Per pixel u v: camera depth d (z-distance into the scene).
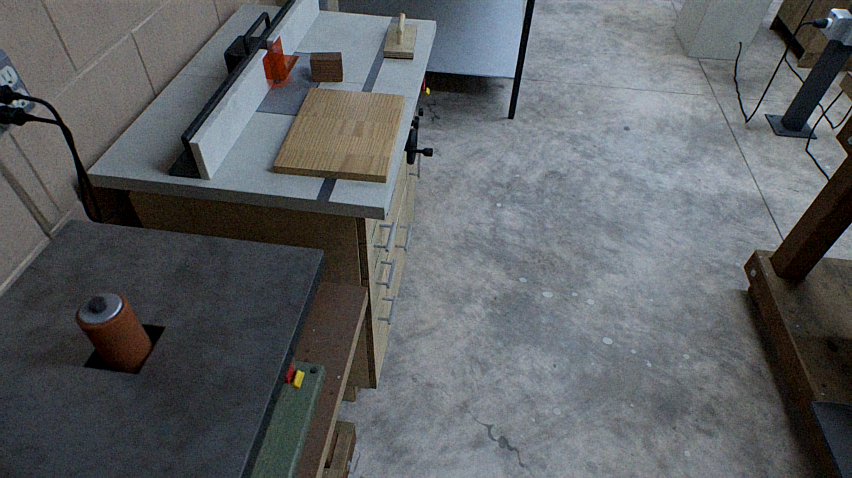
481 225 2.281
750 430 1.677
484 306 1.979
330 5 2.292
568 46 3.478
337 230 1.140
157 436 0.567
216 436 0.569
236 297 0.698
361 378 1.582
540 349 1.856
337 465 1.383
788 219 2.368
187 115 1.213
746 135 2.818
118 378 0.613
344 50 1.456
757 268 1.953
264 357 0.637
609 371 1.805
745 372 1.821
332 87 1.319
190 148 1.006
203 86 1.302
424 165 2.559
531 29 3.638
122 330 0.595
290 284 0.715
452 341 1.867
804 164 2.655
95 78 1.130
